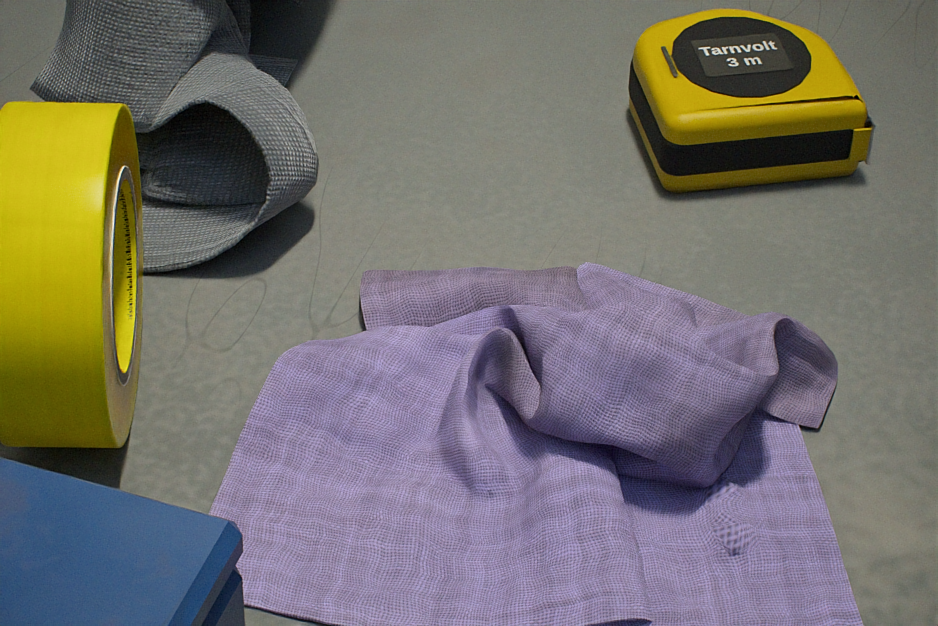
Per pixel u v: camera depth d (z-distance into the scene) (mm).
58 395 574
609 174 720
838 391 648
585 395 596
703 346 592
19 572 460
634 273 684
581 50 771
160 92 695
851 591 588
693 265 688
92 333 565
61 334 565
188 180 702
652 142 712
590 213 706
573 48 772
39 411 578
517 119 741
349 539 596
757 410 638
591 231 699
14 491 477
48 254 562
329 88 752
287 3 789
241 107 670
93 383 572
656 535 599
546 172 721
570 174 720
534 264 687
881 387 649
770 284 682
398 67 762
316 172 688
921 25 787
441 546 595
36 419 581
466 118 741
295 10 786
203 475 617
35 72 755
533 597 580
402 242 693
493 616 578
